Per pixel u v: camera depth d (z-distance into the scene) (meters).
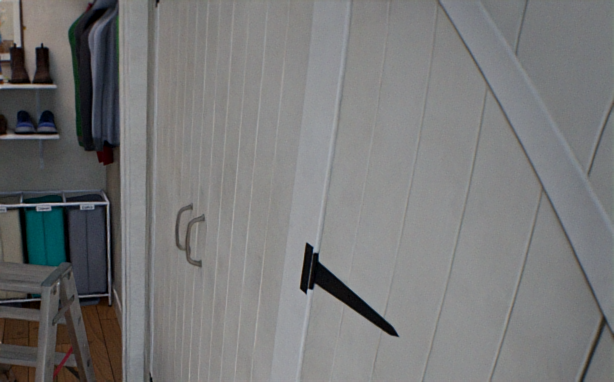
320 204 0.800
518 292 0.466
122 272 2.220
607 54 0.367
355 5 0.675
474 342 0.525
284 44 0.885
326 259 0.802
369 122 0.673
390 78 0.623
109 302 3.352
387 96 0.633
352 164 0.718
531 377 0.455
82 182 3.387
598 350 0.386
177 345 1.791
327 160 0.772
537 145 0.426
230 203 1.194
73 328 2.007
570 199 0.399
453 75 0.521
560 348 0.422
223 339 1.308
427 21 0.547
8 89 3.085
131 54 1.838
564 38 0.394
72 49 2.931
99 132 2.464
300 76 0.841
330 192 0.778
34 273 1.845
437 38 0.536
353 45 0.691
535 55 0.420
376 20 0.636
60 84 3.134
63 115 3.206
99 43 2.271
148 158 2.009
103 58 2.317
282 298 0.951
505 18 0.445
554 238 0.422
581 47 0.382
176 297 1.759
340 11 0.705
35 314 2.057
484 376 0.513
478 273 0.514
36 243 3.124
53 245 3.152
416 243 0.603
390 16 0.608
